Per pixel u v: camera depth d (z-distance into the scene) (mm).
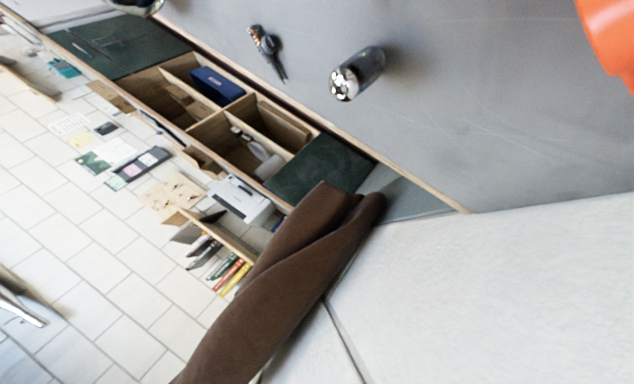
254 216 1182
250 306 286
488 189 139
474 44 81
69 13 1423
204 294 1317
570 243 101
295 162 1289
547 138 93
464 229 175
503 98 90
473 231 164
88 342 1116
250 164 1787
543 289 97
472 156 125
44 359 1057
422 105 116
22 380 1011
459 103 103
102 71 1299
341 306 276
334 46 118
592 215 102
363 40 105
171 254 1377
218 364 262
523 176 116
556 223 114
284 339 297
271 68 158
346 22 103
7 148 1462
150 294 1260
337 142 1434
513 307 103
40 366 1043
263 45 137
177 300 1275
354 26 102
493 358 95
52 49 1553
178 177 1599
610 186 94
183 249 1405
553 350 80
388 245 286
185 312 1259
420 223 252
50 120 1614
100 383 1058
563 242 104
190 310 1266
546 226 117
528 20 68
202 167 1237
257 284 300
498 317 105
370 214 380
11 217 1290
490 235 147
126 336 1156
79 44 1357
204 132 1382
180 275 1336
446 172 149
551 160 100
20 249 1230
